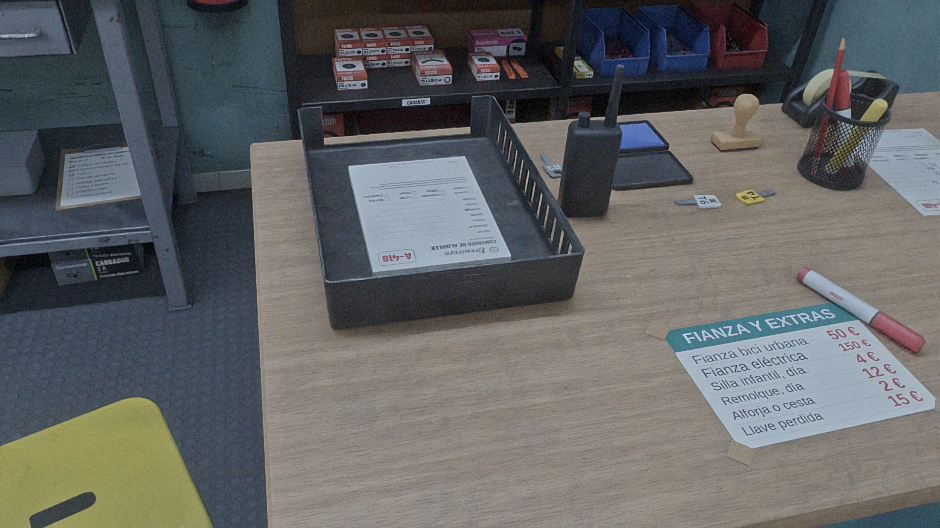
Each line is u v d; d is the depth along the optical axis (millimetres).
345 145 986
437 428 644
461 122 2605
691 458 632
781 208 935
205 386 1871
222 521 1586
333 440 629
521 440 638
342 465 610
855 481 621
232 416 1802
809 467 630
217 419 1793
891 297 809
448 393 675
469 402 668
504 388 683
